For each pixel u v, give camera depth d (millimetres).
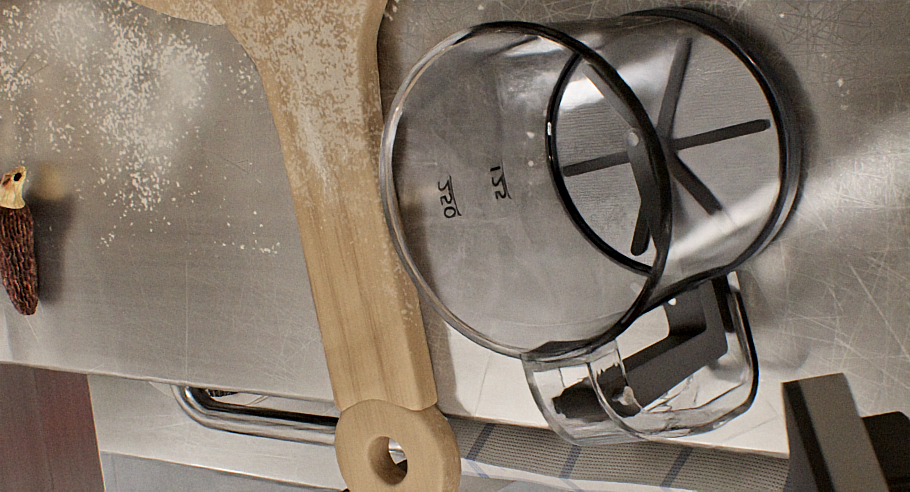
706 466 559
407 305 542
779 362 467
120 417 1312
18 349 700
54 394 819
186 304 625
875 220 439
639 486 570
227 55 580
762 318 467
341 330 558
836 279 450
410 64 528
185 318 627
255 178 585
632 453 578
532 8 493
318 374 587
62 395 823
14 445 788
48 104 650
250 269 598
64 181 655
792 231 455
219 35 581
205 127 596
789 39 443
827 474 157
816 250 452
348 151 538
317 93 541
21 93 660
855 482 156
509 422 537
